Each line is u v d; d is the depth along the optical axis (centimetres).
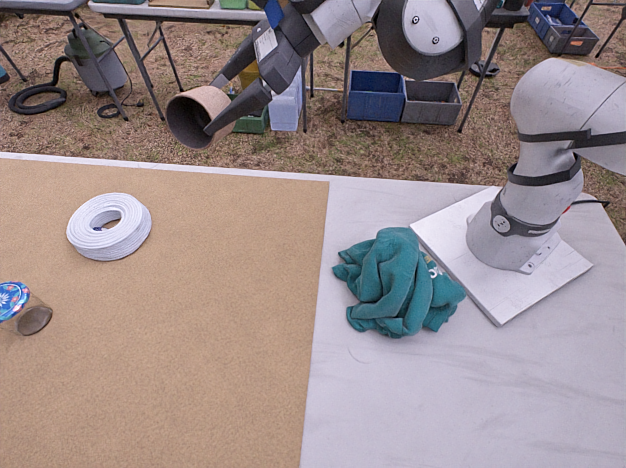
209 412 55.7
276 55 38.9
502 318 64.8
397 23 30.5
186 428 54.3
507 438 53.9
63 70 277.2
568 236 79.4
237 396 57.3
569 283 71.5
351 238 78.7
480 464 51.8
